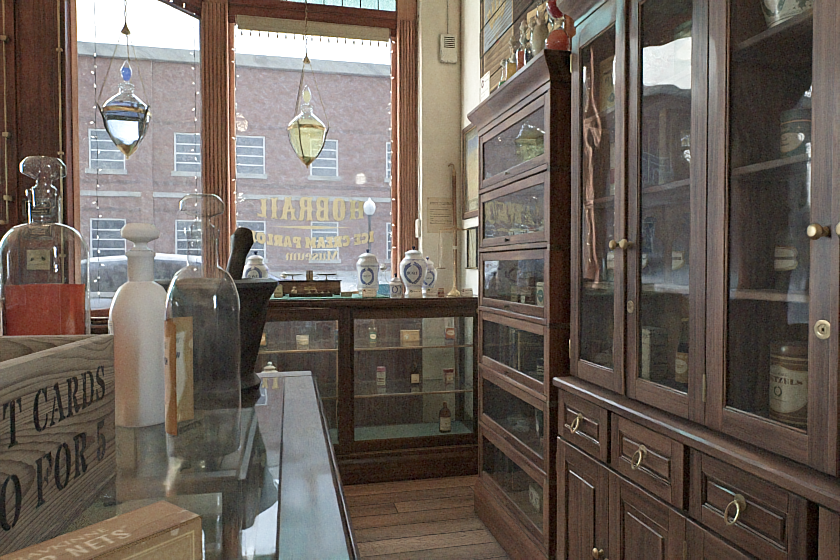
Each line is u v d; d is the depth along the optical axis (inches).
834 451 41.58
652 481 59.94
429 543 103.83
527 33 117.44
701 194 55.34
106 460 19.07
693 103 56.34
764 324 55.85
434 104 167.37
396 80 171.63
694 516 53.72
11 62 120.80
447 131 168.40
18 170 122.32
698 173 55.73
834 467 41.59
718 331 53.28
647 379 70.96
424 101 166.69
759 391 55.89
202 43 156.96
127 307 26.43
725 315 52.53
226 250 159.94
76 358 17.03
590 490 72.48
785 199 56.06
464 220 166.53
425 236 167.66
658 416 60.33
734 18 54.34
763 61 54.47
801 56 53.18
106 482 19.06
